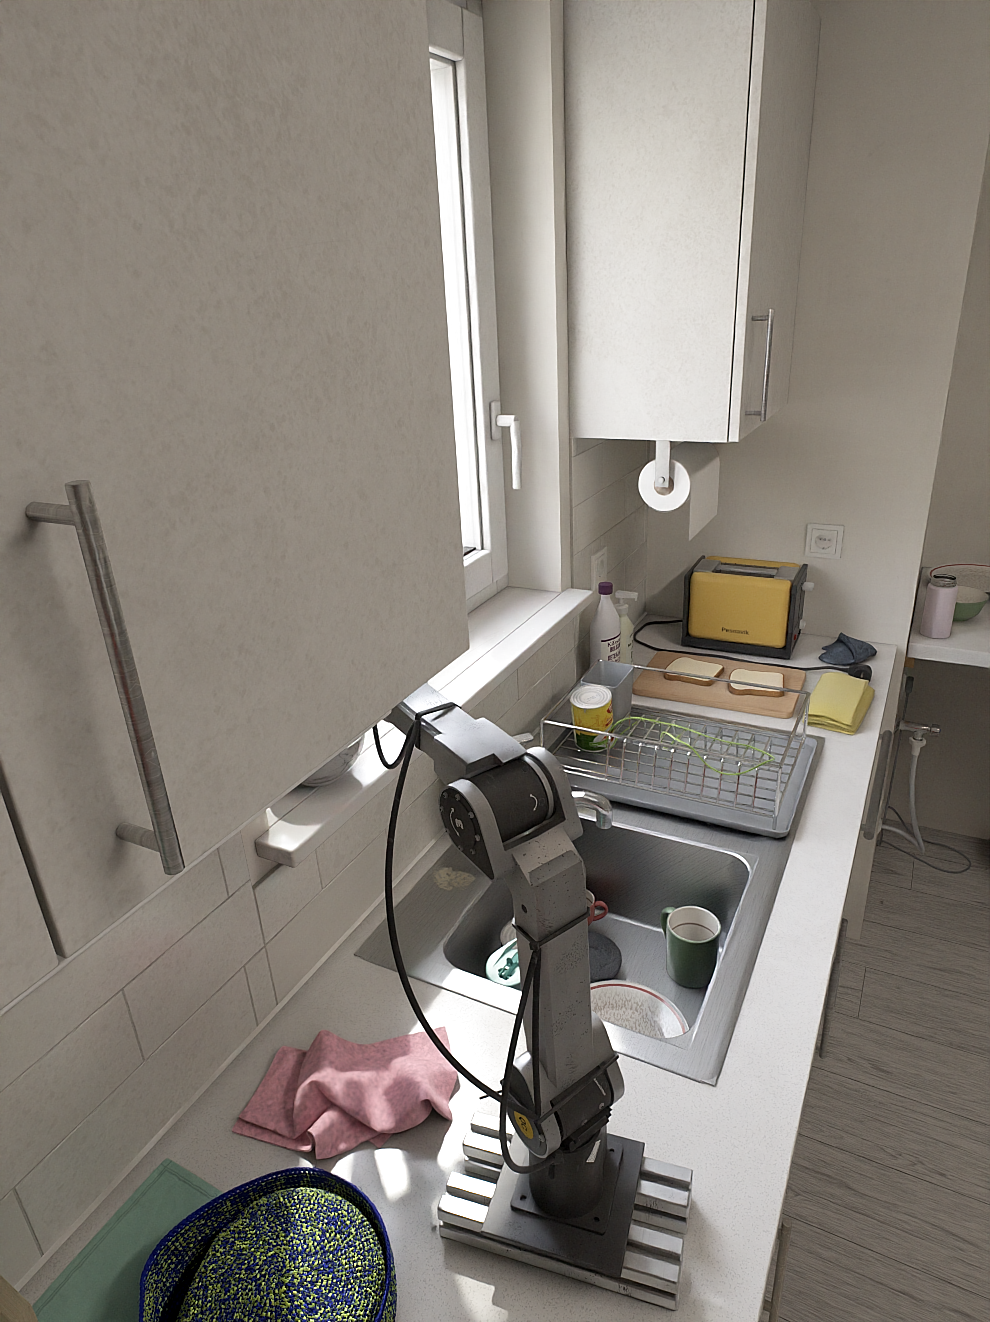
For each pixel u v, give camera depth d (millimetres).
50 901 387
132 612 404
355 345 523
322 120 469
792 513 2012
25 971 381
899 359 1790
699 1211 823
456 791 657
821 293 1809
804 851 1322
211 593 447
